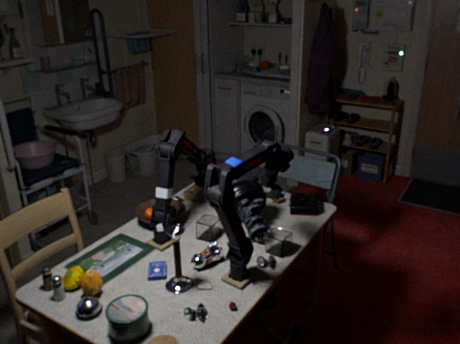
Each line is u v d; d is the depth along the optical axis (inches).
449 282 107.38
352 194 151.47
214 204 55.91
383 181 157.67
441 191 152.18
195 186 87.12
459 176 154.44
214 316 55.86
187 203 84.15
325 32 140.80
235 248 59.87
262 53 178.41
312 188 156.25
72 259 67.77
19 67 130.40
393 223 133.33
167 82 174.93
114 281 62.66
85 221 137.13
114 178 162.31
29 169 120.19
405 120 158.10
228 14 169.25
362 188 155.64
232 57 177.31
